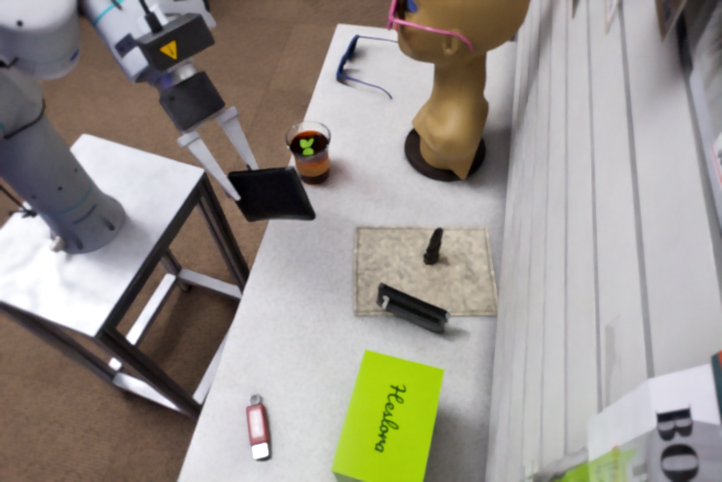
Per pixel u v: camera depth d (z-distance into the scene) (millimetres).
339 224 1017
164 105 656
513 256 801
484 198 1038
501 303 847
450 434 809
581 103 528
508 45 1271
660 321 281
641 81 367
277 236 1007
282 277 961
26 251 1128
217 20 2797
